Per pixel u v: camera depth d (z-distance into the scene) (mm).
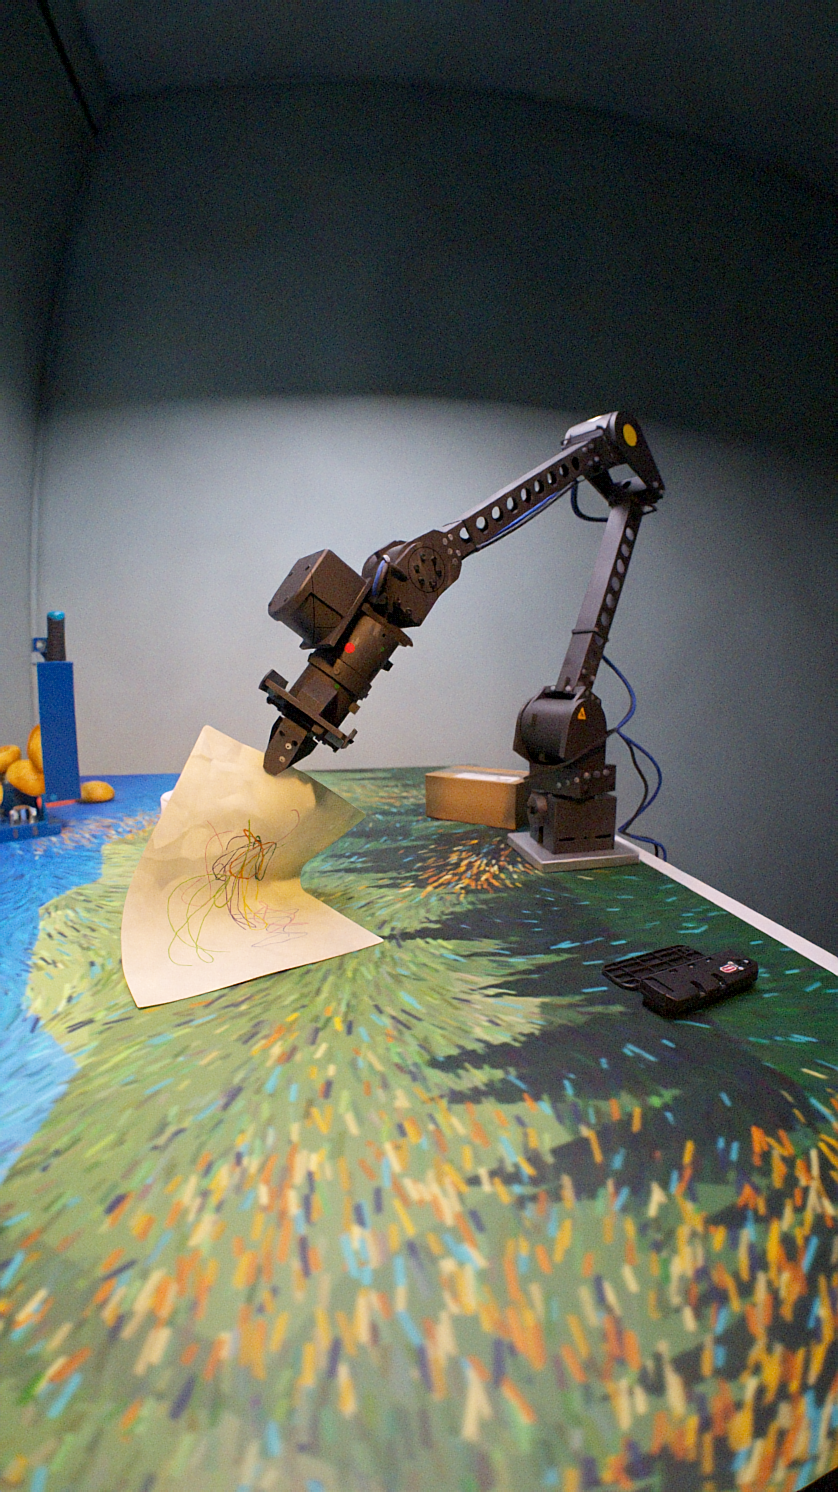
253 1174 244
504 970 456
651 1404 115
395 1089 314
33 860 711
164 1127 271
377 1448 109
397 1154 261
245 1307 168
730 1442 88
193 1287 175
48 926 515
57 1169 228
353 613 511
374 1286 183
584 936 511
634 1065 322
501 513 655
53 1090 288
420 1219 219
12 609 1421
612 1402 120
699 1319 148
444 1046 356
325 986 435
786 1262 164
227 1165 248
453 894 627
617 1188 228
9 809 835
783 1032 332
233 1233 206
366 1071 331
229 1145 263
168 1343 146
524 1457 102
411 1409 126
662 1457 90
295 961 471
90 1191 218
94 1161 238
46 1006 377
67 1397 109
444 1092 310
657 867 695
